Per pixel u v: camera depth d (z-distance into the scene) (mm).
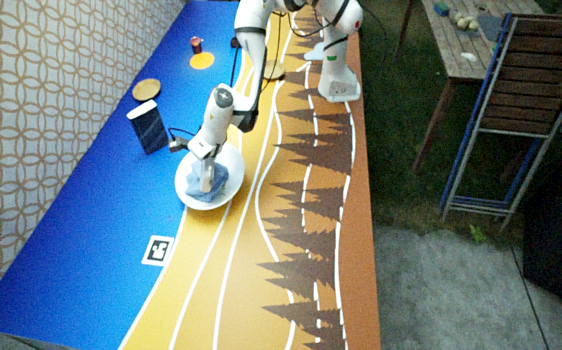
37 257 968
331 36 1249
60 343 816
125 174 1164
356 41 1692
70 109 1148
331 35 1249
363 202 1055
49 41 1045
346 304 854
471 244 1754
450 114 2408
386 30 3230
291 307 854
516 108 1453
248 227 1010
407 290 1609
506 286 1606
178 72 1563
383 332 1492
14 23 919
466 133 1580
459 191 1970
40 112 1030
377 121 2382
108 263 949
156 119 1156
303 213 1036
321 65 1562
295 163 1171
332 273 908
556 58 1319
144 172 1167
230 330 823
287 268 922
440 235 1793
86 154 1233
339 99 1379
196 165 1105
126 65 1472
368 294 869
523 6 1895
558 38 1313
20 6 933
